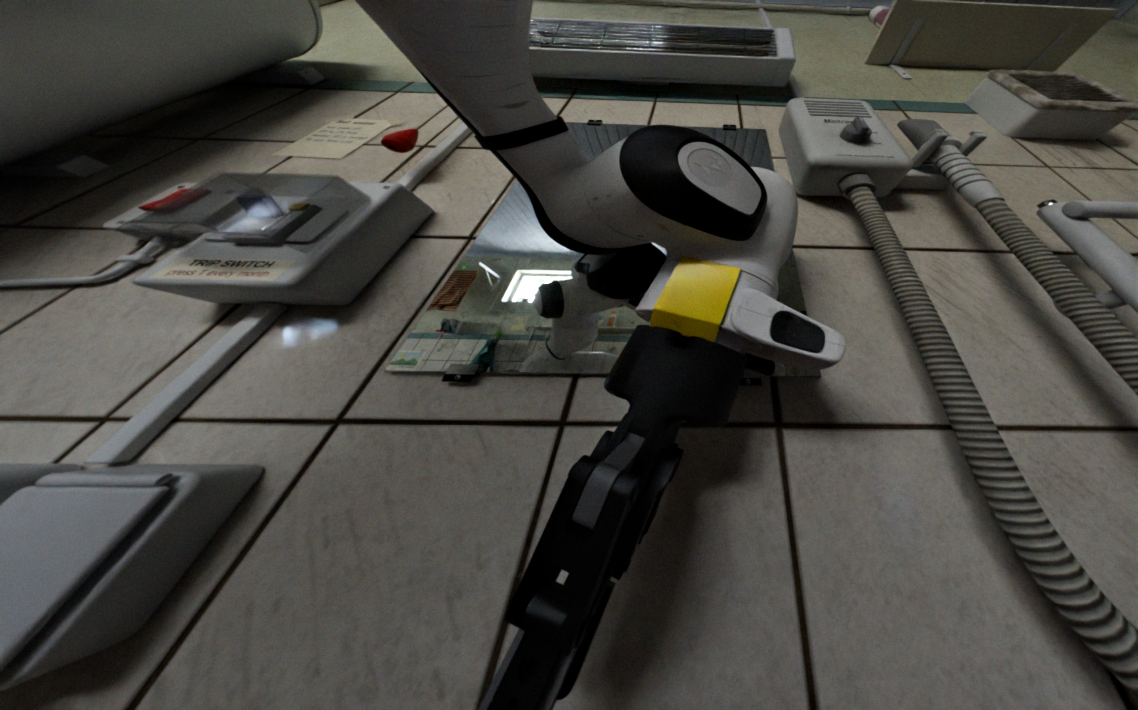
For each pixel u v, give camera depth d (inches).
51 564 6.10
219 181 16.32
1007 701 6.43
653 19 40.94
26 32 12.57
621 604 7.11
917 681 6.55
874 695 6.41
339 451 8.80
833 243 14.98
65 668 6.27
